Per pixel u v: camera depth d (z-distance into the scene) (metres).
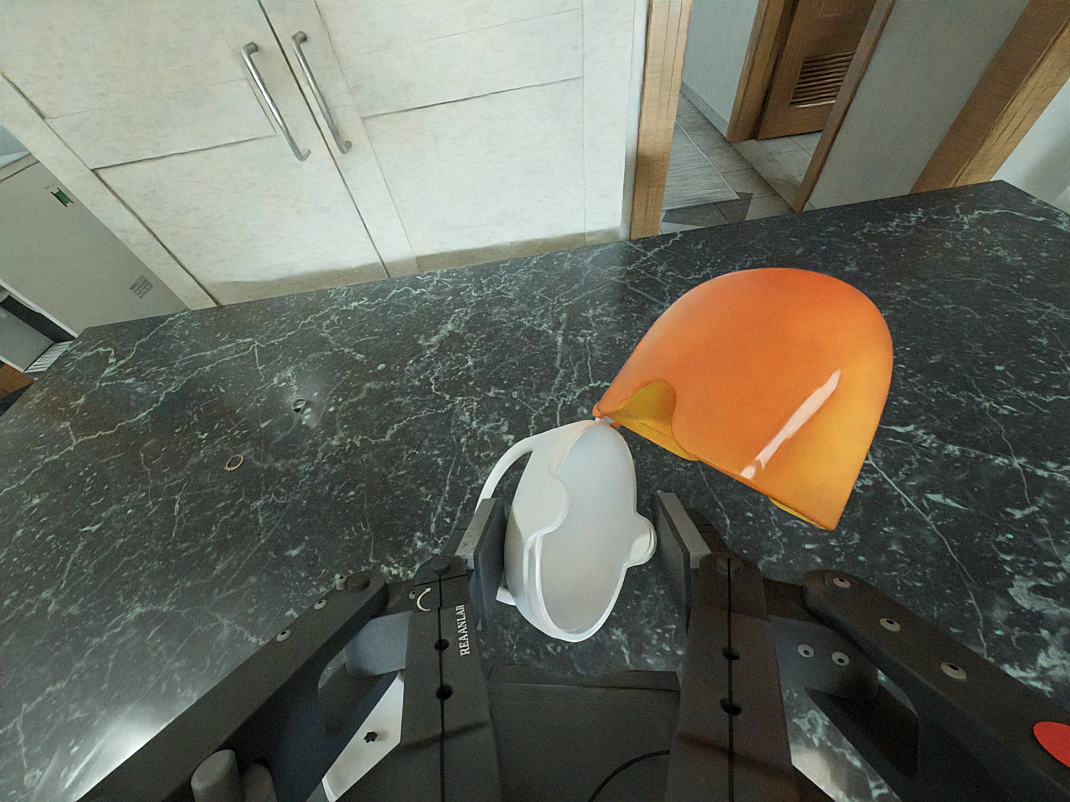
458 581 0.090
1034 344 0.426
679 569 0.099
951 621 0.293
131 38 0.507
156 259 0.752
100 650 0.373
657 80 0.929
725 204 2.099
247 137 0.592
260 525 0.430
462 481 0.427
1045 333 0.432
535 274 0.642
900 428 0.390
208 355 0.638
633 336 0.523
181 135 0.589
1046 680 0.266
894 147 1.410
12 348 1.108
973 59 1.135
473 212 0.694
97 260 1.086
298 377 0.572
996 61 1.013
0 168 0.910
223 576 0.400
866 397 0.075
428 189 0.662
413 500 0.421
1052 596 0.293
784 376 0.078
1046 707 0.052
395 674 0.094
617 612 0.329
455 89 0.549
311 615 0.083
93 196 0.658
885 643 0.063
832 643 0.073
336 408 0.522
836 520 0.075
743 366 0.083
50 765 0.321
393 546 0.393
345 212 0.685
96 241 1.088
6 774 0.322
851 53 2.147
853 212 0.618
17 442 0.576
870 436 0.076
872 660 0.065
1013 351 0.424
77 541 0.453
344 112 0.569
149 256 0.747
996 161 1.080
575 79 0.547
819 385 0.075
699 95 2.932
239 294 0.826
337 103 0.560
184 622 0.377
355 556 0.392
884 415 0.401
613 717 0.057
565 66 0.531
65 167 0.622
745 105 2.363
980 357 0.426
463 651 0.064
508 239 0.735
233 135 0.590
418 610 0.082
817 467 0.073
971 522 0.331
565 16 0.492
